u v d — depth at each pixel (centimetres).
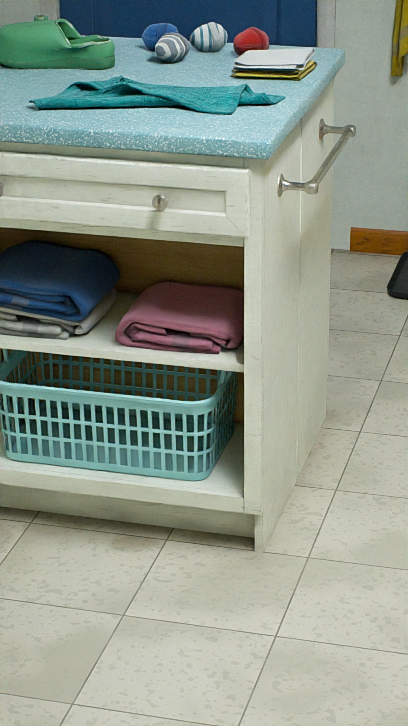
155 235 326.2
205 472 350.7
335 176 511.2
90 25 513.9
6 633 323.3
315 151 364.4
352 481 379.4
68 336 347.1
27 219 329.8
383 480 379.7
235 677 309.2
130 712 299.5
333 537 356.2
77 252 360.9
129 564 346.7
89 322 348.4
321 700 302.3
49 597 335.2
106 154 322.2
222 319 342.7
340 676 309.1
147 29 374.0
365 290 487.7
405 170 504.7
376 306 476.2
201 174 316.6
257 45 367.2
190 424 375.1
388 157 504.5
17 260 355.8
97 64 359.8
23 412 372.1
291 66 349.1
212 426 347.7
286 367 355.9
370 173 507.9
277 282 338.4
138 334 342.4
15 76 356.3
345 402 417.8
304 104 337.7
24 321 349.1
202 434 346.0
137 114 327.7
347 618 327.2
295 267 355.0
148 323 340.7
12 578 342.0
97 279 353.2
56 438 354.5
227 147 312.7
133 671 311.2
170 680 308.5
